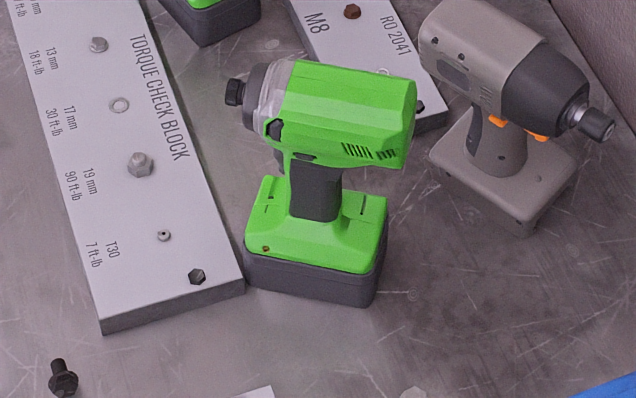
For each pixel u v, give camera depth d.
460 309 1.059
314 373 1.024
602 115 0.955
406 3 1.271
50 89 1.171
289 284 1.053
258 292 1.070
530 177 1.091
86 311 1.059
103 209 1.090
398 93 0.901
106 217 1.085
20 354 1.035
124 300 1.035
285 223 1.018
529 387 1.016
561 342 1.040
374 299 1.065
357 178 1.141
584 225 1.110
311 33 1.216
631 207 1.121
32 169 1.148
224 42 1.240
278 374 1.023
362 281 1.025
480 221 1.112
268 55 1.230
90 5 1.235
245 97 0.915
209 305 1.062
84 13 1.228
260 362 1.030
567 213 1.117
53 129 1.142
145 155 1.105
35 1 1.238
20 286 1.074
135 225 1.080
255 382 1.019
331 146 0.912
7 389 1.016
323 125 0.901
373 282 1.036
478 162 1.094
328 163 0.950
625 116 1.226
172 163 1.119
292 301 1.064
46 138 1.137
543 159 1.098
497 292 1.069
